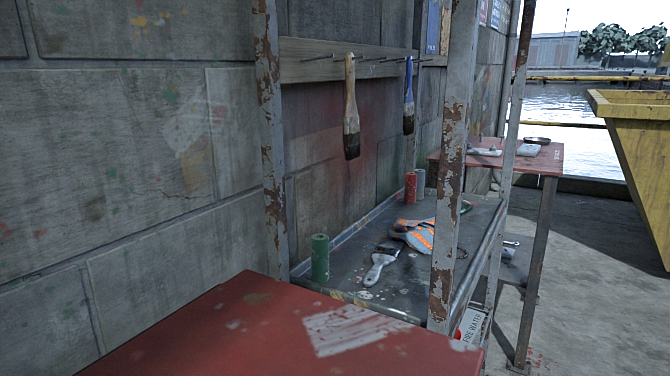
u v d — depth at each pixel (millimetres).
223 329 418
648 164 2009
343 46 829
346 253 925
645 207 2065
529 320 1444
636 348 1626
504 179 1214
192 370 362
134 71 498
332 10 879
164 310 596
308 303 463
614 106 1978
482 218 1129
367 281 778
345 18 933
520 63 1106
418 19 1218
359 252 929
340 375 354
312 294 481
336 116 959
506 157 1193
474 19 454
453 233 539
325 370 360
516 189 3730
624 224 2890
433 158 1463
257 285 502
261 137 674
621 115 1973
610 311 1872
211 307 457
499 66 3125
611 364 1541
